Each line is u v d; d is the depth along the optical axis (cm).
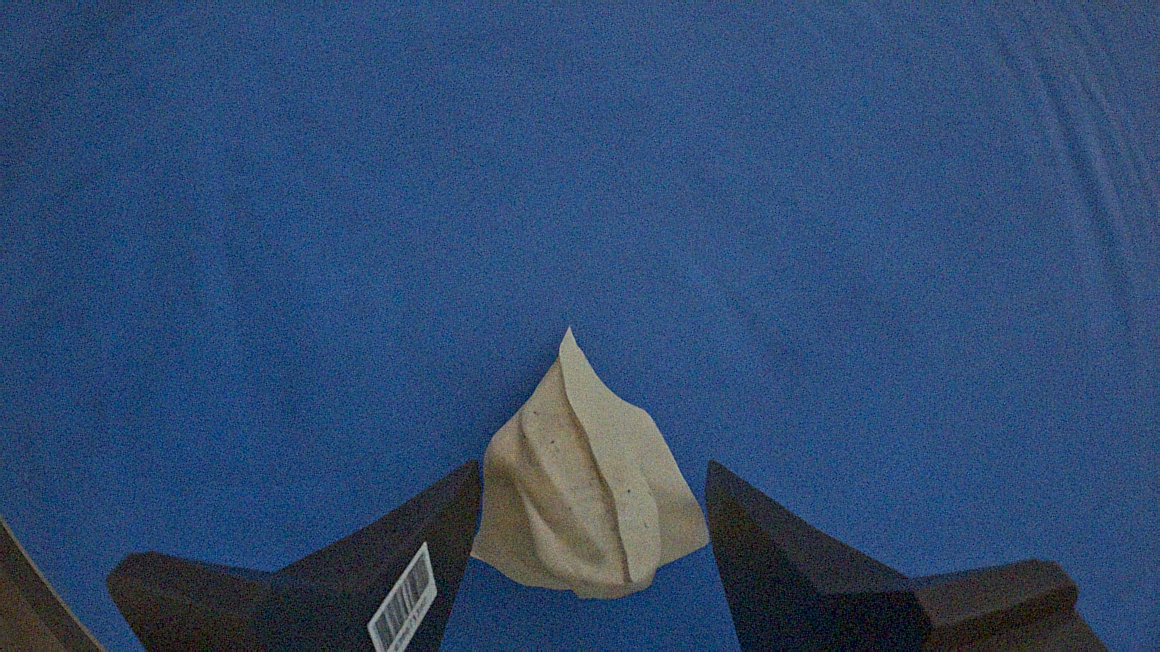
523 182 14.4
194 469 13.9
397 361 14.1
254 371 14.1
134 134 15.0
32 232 14.9
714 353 13.9
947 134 14.4
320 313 14.2
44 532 13.7
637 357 14.0
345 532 13.7
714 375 13.9
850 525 13.4
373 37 15.0
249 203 14.6
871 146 14.4
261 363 14.1
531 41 14.8
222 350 14.2
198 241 14.5
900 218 14.2
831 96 14.5
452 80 14.7
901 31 14.8
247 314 14.3
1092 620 12.6
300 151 14.7
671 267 14.1
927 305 13.9
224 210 14.6
